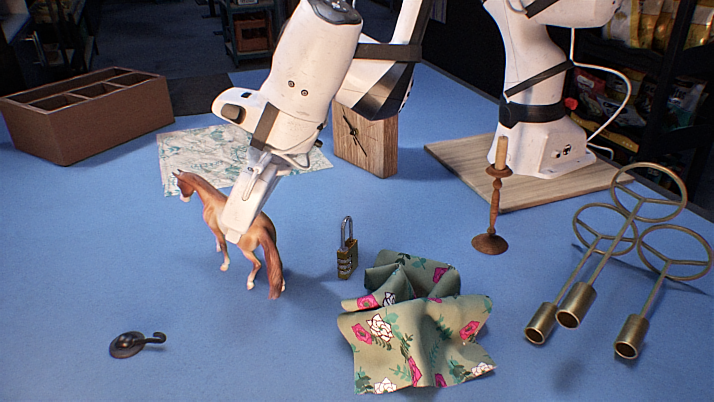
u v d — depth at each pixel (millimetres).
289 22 598
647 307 676
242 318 714
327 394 603
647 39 1917
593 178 1030
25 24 2943
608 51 1908
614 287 761
